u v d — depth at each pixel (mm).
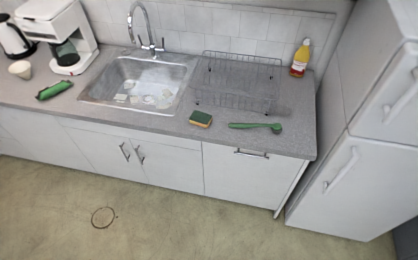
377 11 860
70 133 1495
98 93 1419
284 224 1799
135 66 1565
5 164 2141
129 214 1860
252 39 1370
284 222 1808
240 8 1253
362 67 903
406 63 661
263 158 1172
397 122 822
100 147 1551
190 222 1817
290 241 1728
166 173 1634
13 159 2171
